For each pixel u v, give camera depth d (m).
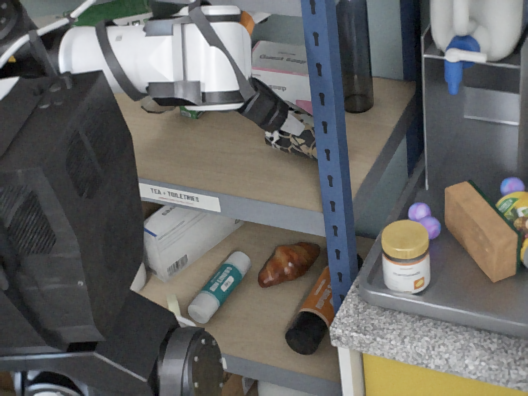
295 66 1.879
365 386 1.711
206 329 2.105
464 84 1.948
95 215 1.268
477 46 1.535
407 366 1.640
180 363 1.418
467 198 1.643
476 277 1.618
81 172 1.240
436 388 1.643
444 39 1.586
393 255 1.563
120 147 1.332
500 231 1.574
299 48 1.922
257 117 1.716
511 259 1.587
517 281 1.601
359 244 2.245
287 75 1.876
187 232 2.216
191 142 1.908
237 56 1.378
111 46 1.376
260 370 2.028
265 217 1.769
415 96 1.948
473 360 1.498
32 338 1.341
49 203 1.193
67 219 1.203
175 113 1.987
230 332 2.090
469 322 1.538
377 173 1.816
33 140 1.216
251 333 2.081
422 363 1.542
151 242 2.172
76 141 1.236
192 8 1.343
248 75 1.407
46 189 1.181
